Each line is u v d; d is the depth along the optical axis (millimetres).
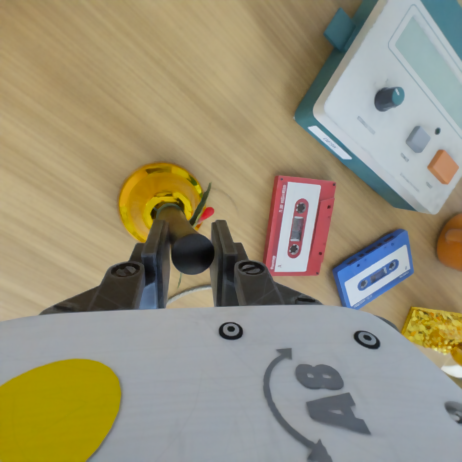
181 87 216
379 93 214
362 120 218
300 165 264
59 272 220
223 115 231
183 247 106
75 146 203
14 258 208
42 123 194
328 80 218
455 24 225
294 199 261
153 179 205
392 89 205
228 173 244
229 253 100
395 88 205
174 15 204
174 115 219
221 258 102
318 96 219
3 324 56
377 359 50
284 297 89
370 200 301
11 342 50
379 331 59
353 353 51
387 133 229
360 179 290
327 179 277
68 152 203
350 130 217
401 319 363
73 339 51
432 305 376
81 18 187
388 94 207
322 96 213
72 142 202
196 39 212
